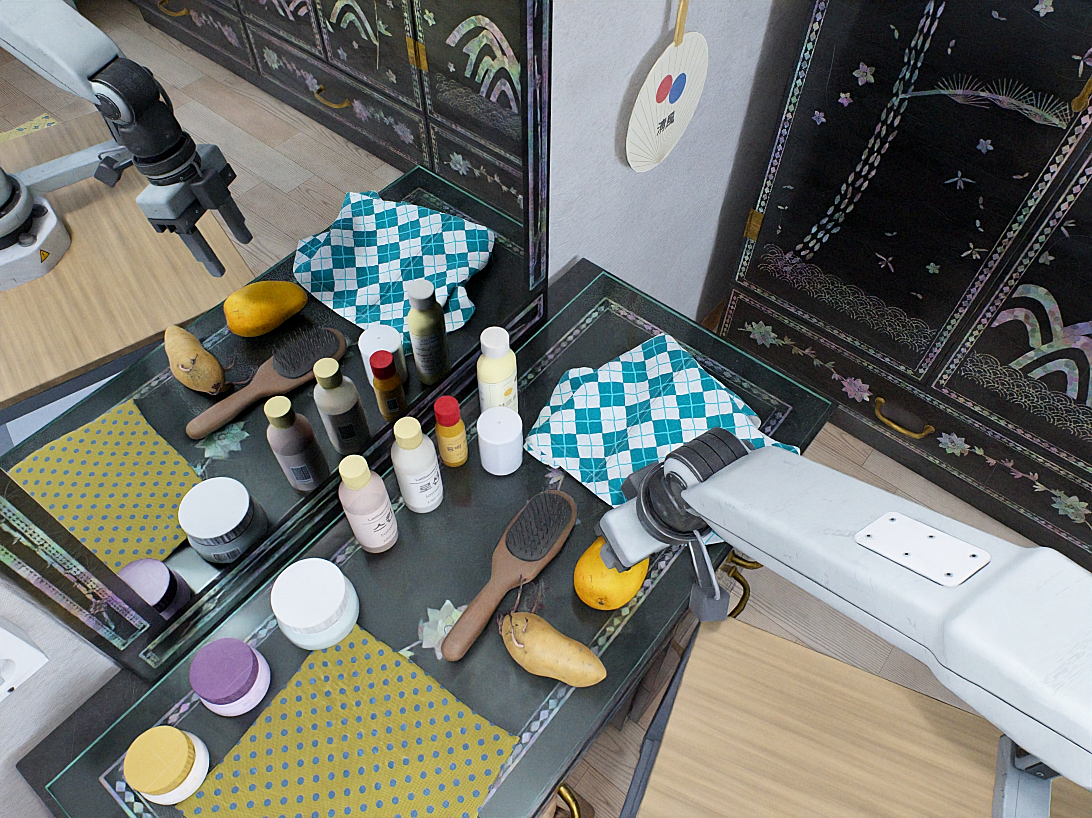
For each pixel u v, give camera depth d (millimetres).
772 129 1618
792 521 470
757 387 1055
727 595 626
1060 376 1362
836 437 1854
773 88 1495
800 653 886
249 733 792
